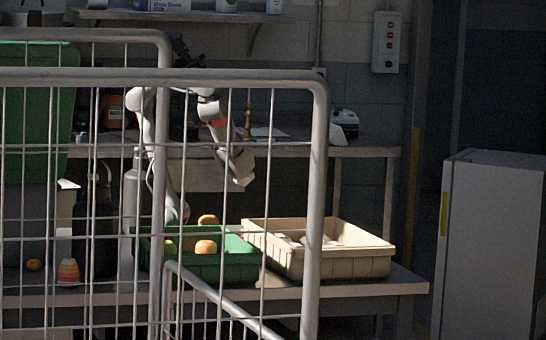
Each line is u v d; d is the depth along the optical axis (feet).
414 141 22.665
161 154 8.361
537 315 20.789
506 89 33.947
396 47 22.487
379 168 23.029
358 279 12.955
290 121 22.316
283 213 22.616
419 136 22.676
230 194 22.265
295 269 12.679
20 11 19.495
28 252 12.747
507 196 20.184
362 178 22.961
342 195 22.898
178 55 20.768
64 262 12.085
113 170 20.725
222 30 21.751
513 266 20.290
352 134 20.956
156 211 8.419
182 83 5.988
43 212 12.731
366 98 22.737
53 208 12.791
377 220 23.182
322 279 12.788
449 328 20.780
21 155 12.234
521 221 20.156
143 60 21.426
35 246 12.760
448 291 20.709
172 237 13.475
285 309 12.758
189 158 19.525
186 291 12.277
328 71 22.441
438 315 20.816
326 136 6.281
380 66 22.454
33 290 11.978
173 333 20.982
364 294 12.844
